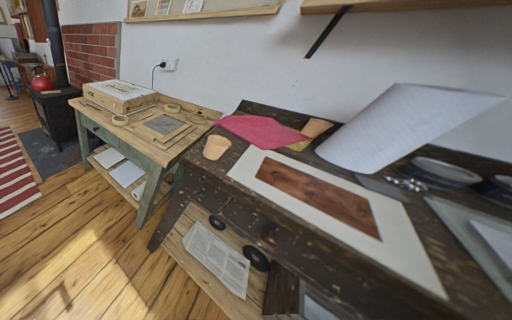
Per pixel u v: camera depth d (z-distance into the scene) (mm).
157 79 1113
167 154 601
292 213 303
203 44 813
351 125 415
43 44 2508
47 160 1620
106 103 935
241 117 636
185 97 1003
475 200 352
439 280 223
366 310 291
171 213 631
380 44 465
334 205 321
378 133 371
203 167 406
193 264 758
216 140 445
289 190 350
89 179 1433
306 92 609
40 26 2031
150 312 745
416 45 428
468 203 344
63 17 1741
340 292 310
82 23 1442
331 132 579
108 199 1262
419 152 466
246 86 744
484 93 296
